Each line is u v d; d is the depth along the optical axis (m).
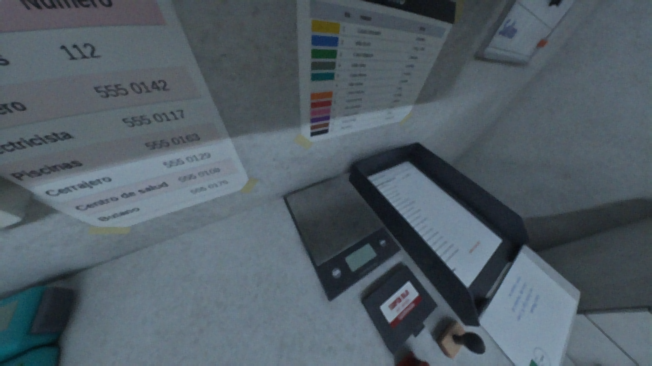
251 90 0.178
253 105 0.191
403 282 0.250
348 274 0.242
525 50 0.432
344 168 0.408
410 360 0.193
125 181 0.173
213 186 0.243
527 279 0.278
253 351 0.190
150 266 0.236
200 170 0.213
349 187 0.358
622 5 0.456
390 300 0.231
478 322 0.206
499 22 0.291
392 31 0.209
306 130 0.258
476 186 0.360
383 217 0.326
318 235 0.275
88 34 0.096
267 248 0.277
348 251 0.266
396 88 0.294
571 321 0.238
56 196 0.145
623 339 0.375
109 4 0.093
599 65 0.545
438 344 0.210
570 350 0.488
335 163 0.371
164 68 0.129
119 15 0.098
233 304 0.219
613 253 0.530
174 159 0.186
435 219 0.350
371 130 0.350
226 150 0.213
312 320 0.217
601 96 0.565
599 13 0.503
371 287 0.253
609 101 0.552
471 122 0.684
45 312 0.156
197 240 0.272
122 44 0.108
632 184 0.556
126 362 0.167
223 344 0.191
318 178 0.380
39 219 0.150
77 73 0.105
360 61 0.219
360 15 0.177
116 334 0.181
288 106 0.215
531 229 0.897
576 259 0.640
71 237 0.181
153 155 0.171
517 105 0.797
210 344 0.189
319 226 0.287
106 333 0.180
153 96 0.138
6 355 0.130
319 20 0.162
